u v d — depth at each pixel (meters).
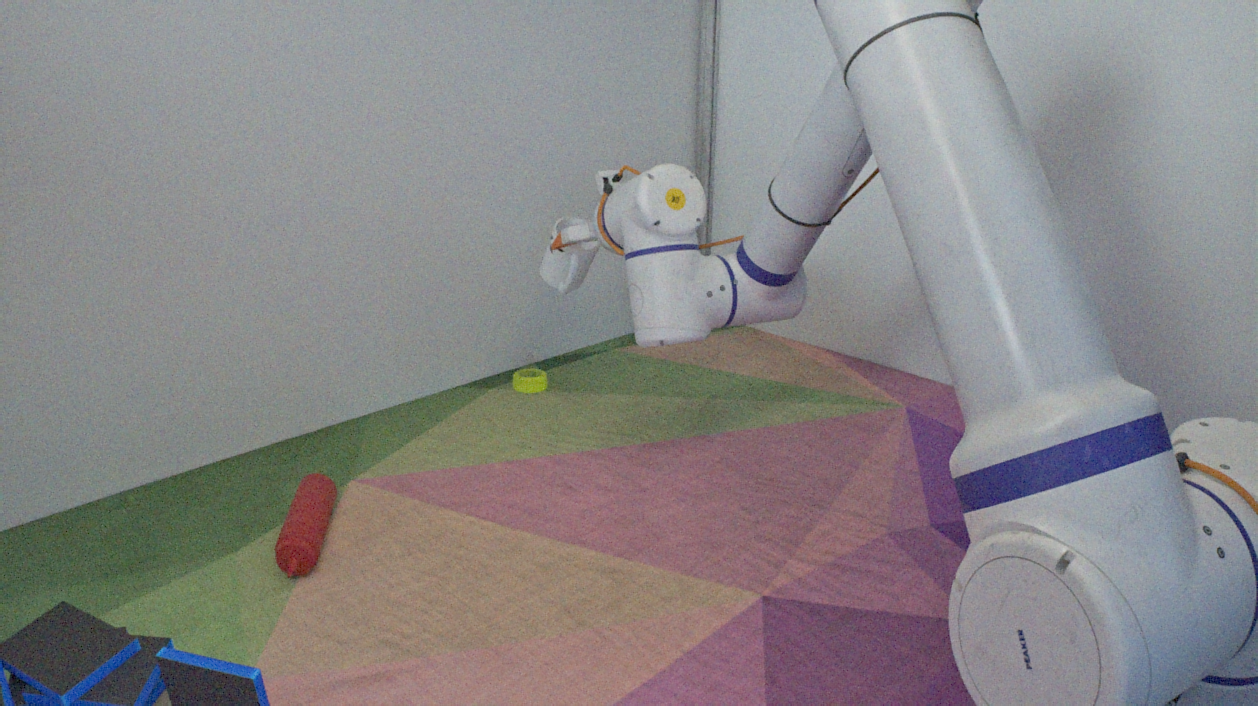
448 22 1.313
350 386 1.362
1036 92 1.328
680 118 1.769
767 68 1.688
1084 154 1.298
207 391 1.179
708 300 1.122
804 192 0.999
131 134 1.002
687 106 1.775
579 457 1.273
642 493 1.174
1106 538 0.487
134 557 0.960
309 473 1.196
